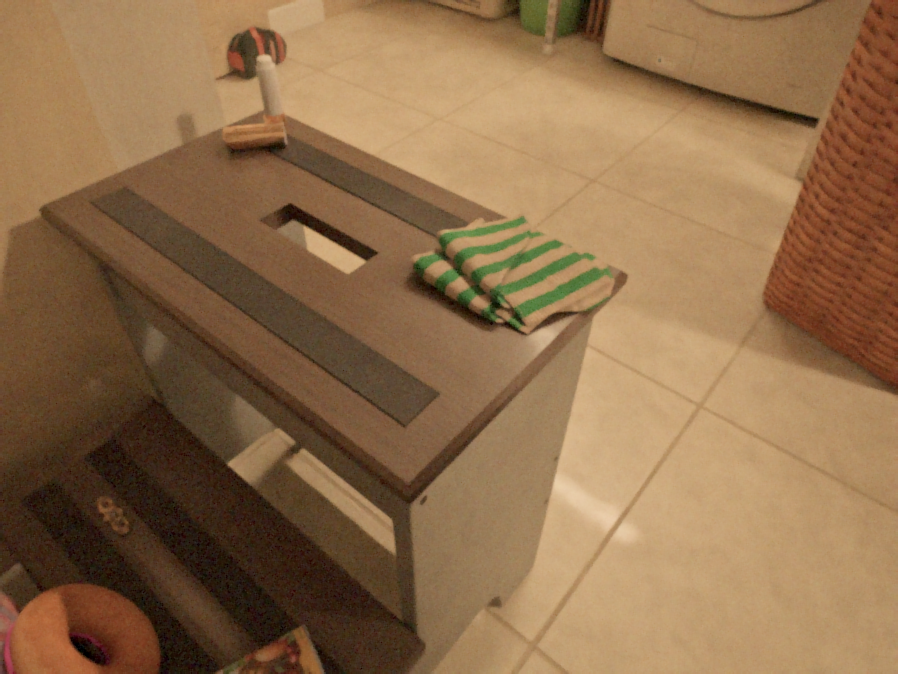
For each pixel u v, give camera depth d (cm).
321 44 198.0
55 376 63.1
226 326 40.7
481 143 154.6
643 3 171.2
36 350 60.2
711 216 133.5
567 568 78.9
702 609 75.5
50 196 54.7
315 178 53.4
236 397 74.7
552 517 83.8
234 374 46.6
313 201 51.0
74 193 51.5
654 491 86.7
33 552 54.8
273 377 37.7
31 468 65.8
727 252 124.8
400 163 147.6
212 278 44.0
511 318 40.9
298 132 59.1
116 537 55.9
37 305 58.3
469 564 54.0
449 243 43.8
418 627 50.7
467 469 42.1
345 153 56.4
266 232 48.0
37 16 47.9
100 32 51.8
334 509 84.3
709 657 71.7
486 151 151.9
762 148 154.2
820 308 102.9
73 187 55.8
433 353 39.2
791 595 76.8
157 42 55.7
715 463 90.0
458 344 39.8
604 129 160.3
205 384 69.7
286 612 51.5
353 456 34.6
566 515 84.1
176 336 51.2
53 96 51.3
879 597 76.7
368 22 211.9
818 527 83.2
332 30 206.5
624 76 183.2
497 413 37.3
